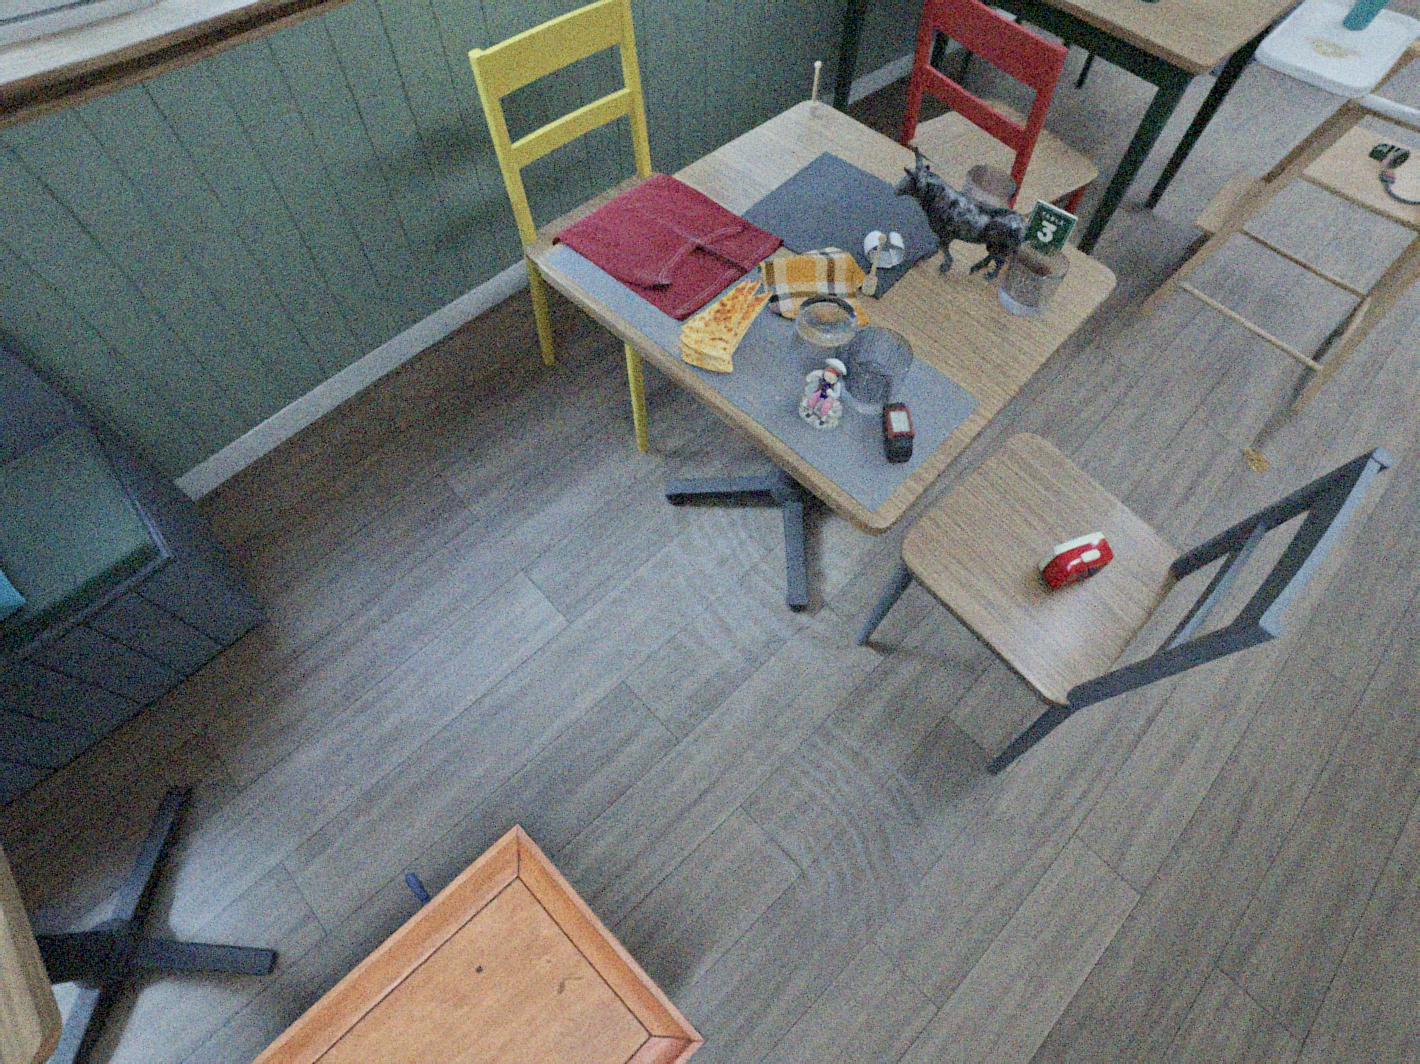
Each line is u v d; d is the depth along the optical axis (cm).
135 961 123.6
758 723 154.9
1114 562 124.4
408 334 194.4
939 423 100.8
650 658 161.2
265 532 173.0
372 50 136.9
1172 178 232.9
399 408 191.9
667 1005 85.1
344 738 150.0
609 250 114.4
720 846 142.6
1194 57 156.2
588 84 180.3
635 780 148.4
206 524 170.1
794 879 139.8
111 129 115.4
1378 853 143.1
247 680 155.0
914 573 123.1
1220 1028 127.5
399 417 190.5
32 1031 63.9
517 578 169.3
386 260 173.5
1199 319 218.3
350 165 150.1
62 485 125.5
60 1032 65.6
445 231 180.6
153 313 139.7
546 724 153.4
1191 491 186.5
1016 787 149.1
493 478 182.1
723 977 130.9
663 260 114.0
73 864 135.4
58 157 113.0
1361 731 155.7
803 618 166.6
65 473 126.8
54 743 134.2
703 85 208.9
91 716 136.7
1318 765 151.8
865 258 116.1
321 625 162.0
